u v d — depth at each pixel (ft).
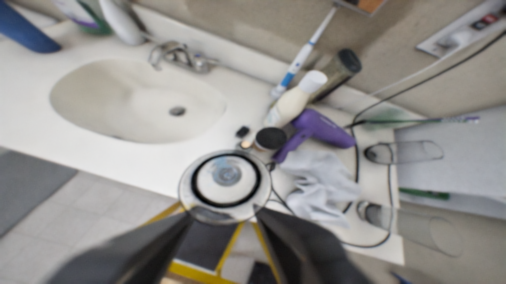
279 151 0.972
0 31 0.859
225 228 2.380
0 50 0.984
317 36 0.768
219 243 2.272
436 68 0.900
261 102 1.297
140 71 1.330
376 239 0.966
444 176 1.055
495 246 1.248
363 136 1.389
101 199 2.796
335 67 0.818
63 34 1.157
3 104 0.842
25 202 2.521
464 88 0.963
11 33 0.876
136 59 1.209
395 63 0.946
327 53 1.022
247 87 1.343
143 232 0.192
